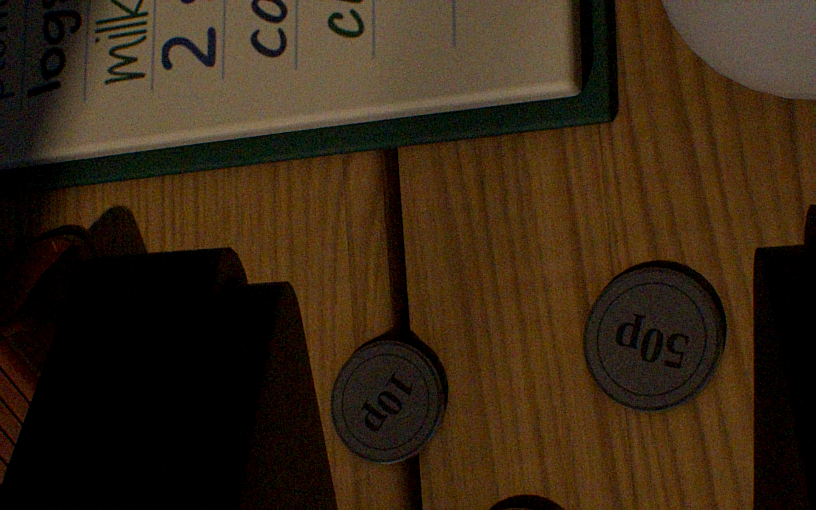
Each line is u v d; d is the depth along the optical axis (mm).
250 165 365
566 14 331
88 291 59
